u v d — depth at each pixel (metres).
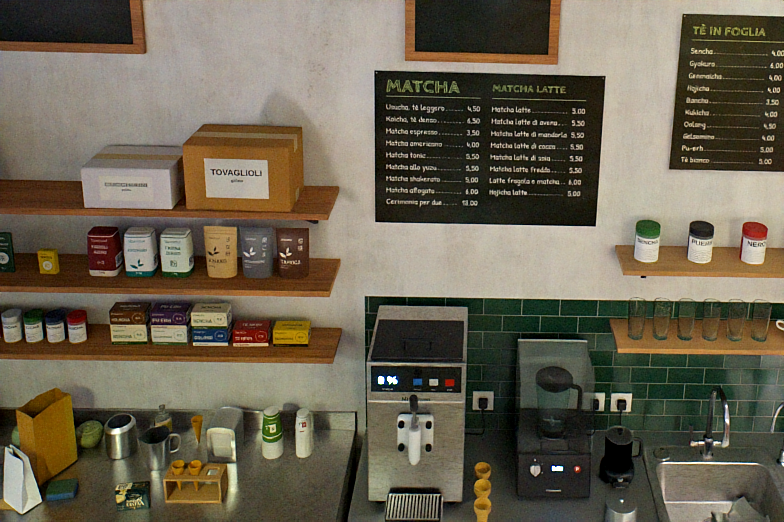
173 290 2.933
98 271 2.992
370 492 2.948
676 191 3.148
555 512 2.977
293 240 3.008
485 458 3.225
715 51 3.001
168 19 2.939
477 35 2.963
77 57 2.965
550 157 3.086
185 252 2.984
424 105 3.025
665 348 3.088
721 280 3.245
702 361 3.333
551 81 3.014
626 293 3.250
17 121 3.018
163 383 3.299
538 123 3.052
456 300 3.239
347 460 3.191
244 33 2.958
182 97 3.011
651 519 2.960
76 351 3.052
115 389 3.301
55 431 3.051
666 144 3.100
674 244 3.202
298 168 2.986
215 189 2.858
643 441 3.345
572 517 2.957
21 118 3.016
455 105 3.028
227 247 2.999
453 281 3.219
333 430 3.349
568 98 3.031
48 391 3.100
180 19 2.940
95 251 2.973
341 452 3.231
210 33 2.955
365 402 3.343
